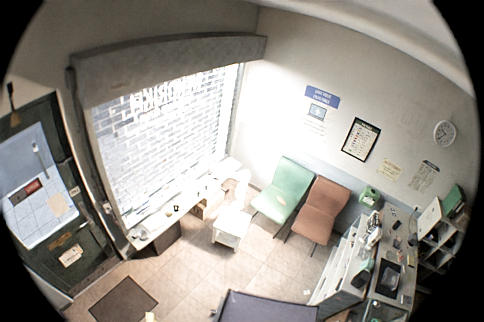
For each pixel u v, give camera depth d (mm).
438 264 1605
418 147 1774
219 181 2710
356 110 2091
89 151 1261
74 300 1429
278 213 2526
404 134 1839
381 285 1310
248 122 3003
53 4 592
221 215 2466
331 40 1918
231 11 1824
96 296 1597
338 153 2426
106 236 1747
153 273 2073
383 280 1314
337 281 1709
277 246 2660
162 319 1632
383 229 1865
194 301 1896
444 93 1368
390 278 1312
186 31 1529
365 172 2300
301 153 2730
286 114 2622
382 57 1676
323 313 1680
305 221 2463
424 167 1787
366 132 2110
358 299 1313
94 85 874
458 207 1338
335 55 1970
